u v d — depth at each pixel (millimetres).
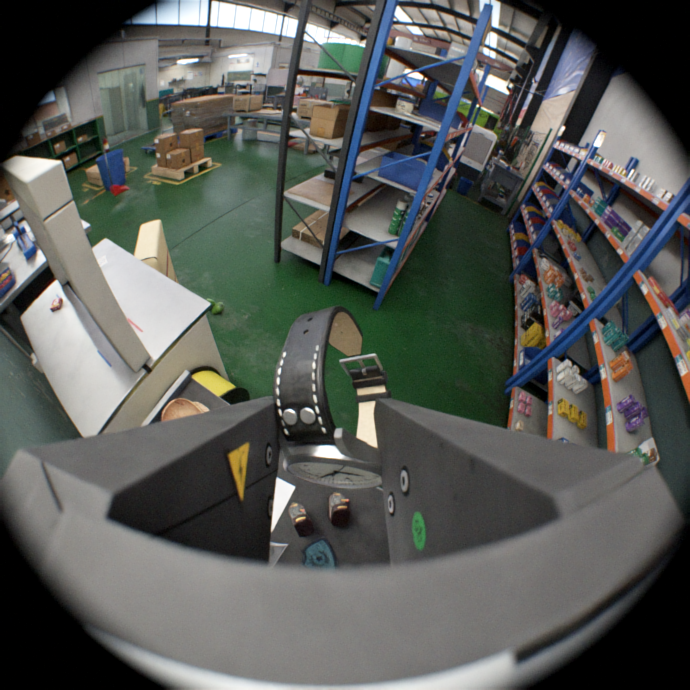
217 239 2137
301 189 1716
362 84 903
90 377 559
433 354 1841
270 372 1535
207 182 2789
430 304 2134
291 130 4876
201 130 2616
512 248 2972
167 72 6129
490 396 1728
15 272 595
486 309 2267
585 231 1866
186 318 748
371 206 1866
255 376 1501
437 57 691
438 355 1845
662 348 764
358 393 164
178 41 5180
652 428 683
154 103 4153
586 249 1776
